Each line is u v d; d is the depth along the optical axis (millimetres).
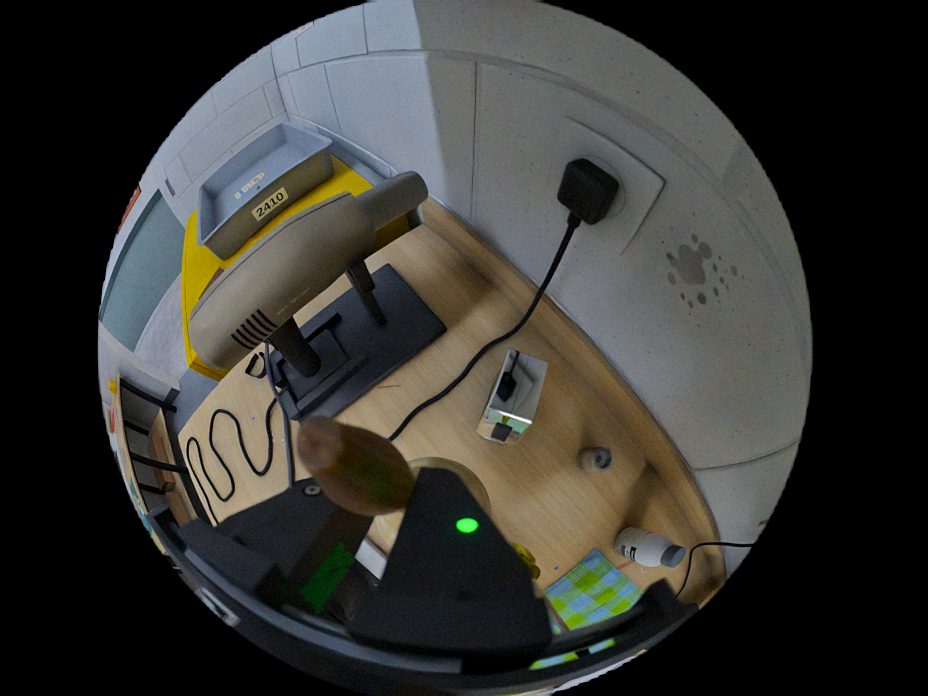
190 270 387
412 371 360
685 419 225
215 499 284
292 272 182
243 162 473
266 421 329
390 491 68
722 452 179
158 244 1104
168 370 1304
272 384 321
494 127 204
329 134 532
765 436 107
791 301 55
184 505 808
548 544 280
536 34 80
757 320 100
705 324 155
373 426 336
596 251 221
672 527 264
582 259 243
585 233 218
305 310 394
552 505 298
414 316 372
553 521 290
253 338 189
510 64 130
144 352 1366
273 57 296
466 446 327
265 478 307
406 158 366
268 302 180
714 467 200
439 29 115
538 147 188
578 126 135
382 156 419
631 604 216
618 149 125
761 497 97
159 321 1469
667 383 230
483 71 150
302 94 449
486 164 254
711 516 209
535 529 288
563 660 175
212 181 428
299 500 76
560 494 302
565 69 102
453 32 114
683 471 244
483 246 352
